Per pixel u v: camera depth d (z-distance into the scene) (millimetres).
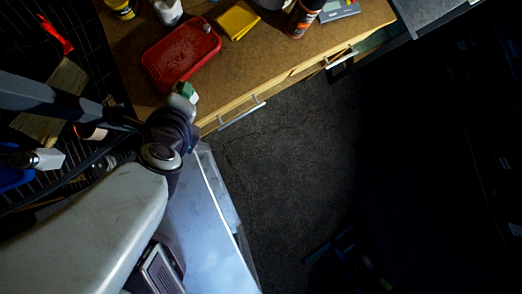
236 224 1296
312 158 1562
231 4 568
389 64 1733
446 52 1631
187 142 279
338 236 1557
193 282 569
